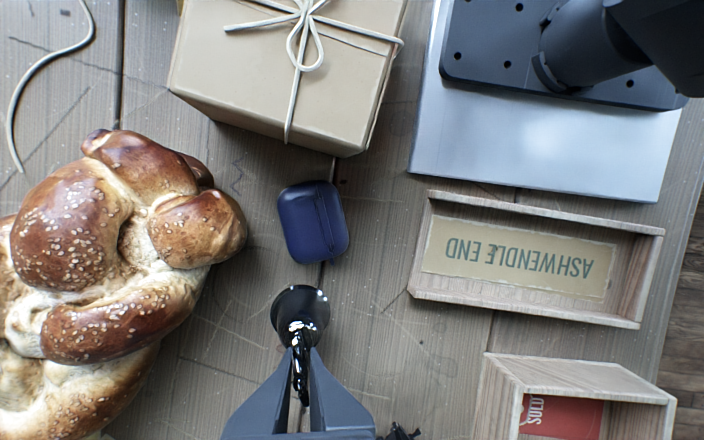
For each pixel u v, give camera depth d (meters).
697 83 0.186
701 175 0.339
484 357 0.323
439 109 0.283
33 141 0.260
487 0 0.268
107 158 0.216
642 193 0.314
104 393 0.239
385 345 0.314
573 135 0.300
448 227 0.301
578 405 0.334
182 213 0.221
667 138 0.311
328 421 0.149
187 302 0.243
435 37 0.276
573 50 0.246
